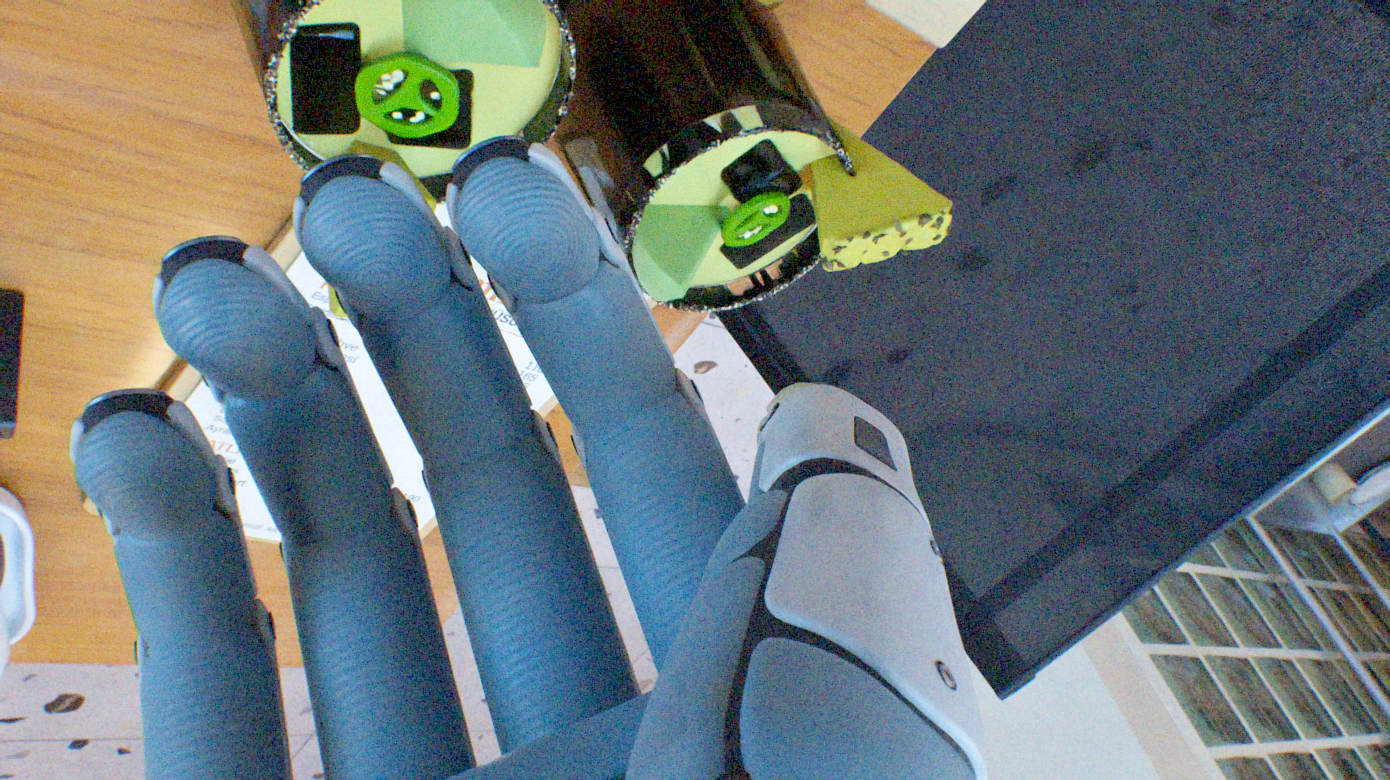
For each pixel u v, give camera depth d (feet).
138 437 0.382
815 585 0.313
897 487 0.406
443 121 1.048
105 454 0.380
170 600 0.441
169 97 1.293
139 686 6.644
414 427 0.508
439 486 0.518
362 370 1.681
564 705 0.455
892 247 1.262
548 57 1.086
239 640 0.458
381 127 1.051
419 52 1.017
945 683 0.302
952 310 2.798
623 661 0.479
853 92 1.635
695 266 1.234
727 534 0.368
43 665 6.193
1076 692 6.545
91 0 1.183
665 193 1.265
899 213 1.249
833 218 1.254
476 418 0.503
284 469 0.472
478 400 0.501
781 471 0.412
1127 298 2.546
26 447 1.606
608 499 0.496
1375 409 2.246
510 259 0.430
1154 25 2.468
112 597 1.914
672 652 0.320
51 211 1.348
